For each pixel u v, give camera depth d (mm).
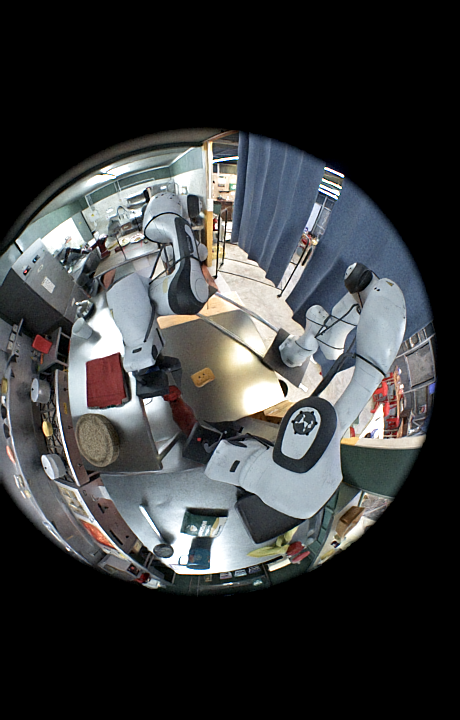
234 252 2595
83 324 331
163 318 1769
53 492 435
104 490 908
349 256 232
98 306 420
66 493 585
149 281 271
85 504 555
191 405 741
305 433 127
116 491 282
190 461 393
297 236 440
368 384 130
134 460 275
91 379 331
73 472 717
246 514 253
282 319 2021
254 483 142
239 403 735
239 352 819
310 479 91
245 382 767
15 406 500
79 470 812
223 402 740
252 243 793
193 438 217
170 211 207
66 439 868
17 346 572
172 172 1176
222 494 289
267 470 143
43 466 508
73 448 906
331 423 112
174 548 188
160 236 243
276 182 235
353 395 159
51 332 1209
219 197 2432
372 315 98
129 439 291
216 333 858
